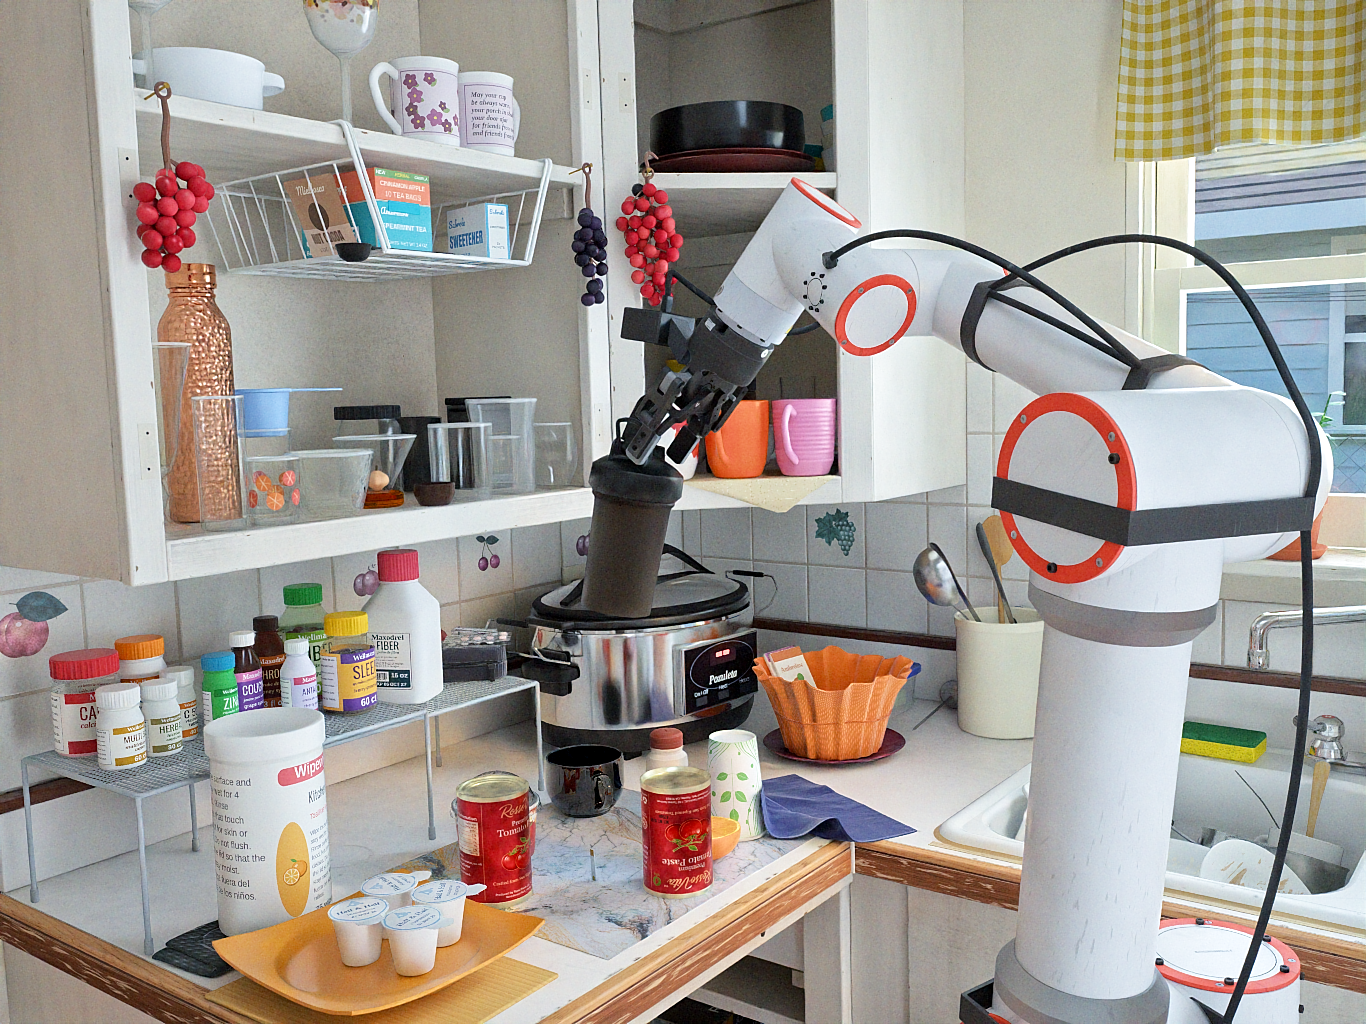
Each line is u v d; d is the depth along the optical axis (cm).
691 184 161.8
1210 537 73.3
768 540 215.9
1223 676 170.7
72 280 111.8
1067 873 79.9
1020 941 84.3
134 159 109.3
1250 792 157.4
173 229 107.9
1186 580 73.8
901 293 107.5
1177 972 89.5
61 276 112.8
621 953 112.6
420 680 146.8
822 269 108.9
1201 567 74.1
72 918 123.5
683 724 170.5
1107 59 174.9
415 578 148.7
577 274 158.6
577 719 168.6
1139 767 77.3
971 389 191.0
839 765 165.8
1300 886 137.2
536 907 122.9
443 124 140.4
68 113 109.5
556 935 116.4
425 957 105.3
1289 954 91.8
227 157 132.4
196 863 137.2
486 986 106.2
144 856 114.1
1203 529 72.9
